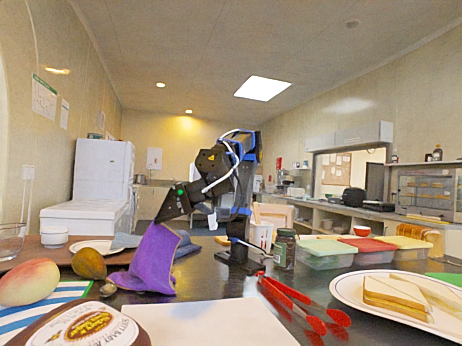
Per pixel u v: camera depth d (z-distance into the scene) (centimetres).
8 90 163.7
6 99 162.1
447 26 268.7
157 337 39.0
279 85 486.6
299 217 462.9
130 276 61.4
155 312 46.9
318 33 281.8
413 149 285.1
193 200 56.5
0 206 161.6
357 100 379.5
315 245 84.4
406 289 53.9
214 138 729.9
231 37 306.8
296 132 549.3
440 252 99.2
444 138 254.1
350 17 247.7
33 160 192.5
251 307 51.7
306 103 518.2
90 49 316.0
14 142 168.7
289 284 64.9
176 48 341.5
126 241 87.5
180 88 502.0
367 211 280.3
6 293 43.9
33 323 31.4
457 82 252.5
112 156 296.6
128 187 307.4
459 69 253.8
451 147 248.2
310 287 63.5
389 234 246.9
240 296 56.6
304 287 63.4
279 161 606.1
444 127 255.1
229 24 278.9
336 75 392.4
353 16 246.0
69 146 275.1
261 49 331.8
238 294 57.5
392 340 42.3
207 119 723.0
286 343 39.6
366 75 361.7
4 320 43.3
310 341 40.3
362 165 645.0
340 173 621.9
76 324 30.9
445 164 247.9
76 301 35.0
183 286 59.9
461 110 245.9
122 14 265.7
